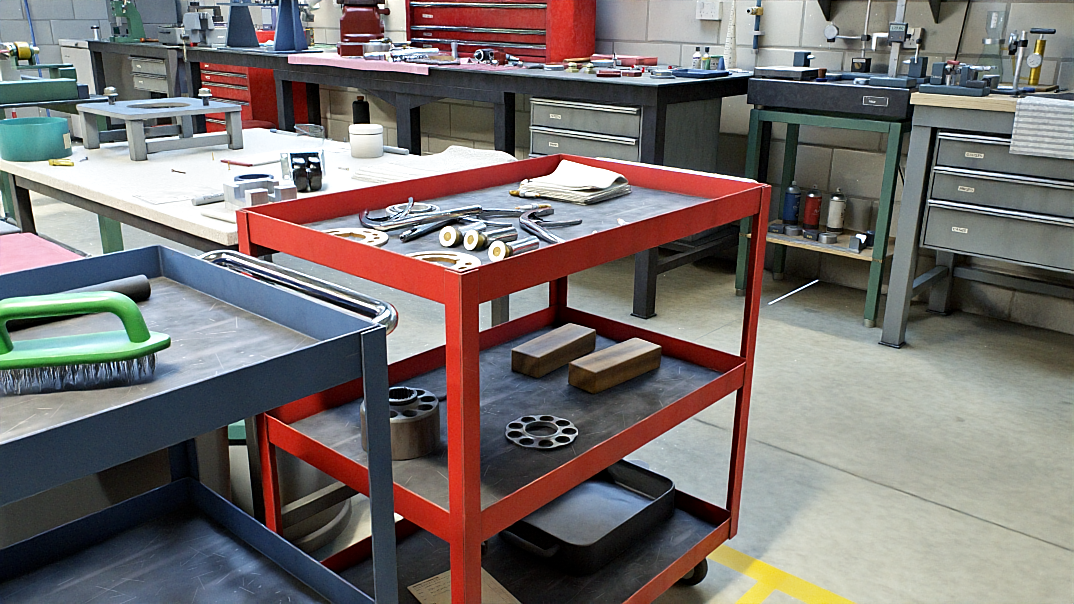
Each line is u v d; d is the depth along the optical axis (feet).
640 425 4.773
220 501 3.995
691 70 12.071
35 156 6.827
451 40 15.172
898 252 10.276
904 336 10.644
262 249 5.137
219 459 4.569
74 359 2.656
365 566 5.613
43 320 3.251
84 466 2.247
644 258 11.209
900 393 9.309
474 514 3.849
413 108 13.541
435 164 6.559
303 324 3.183
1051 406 9.048
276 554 3.749
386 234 4.504
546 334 5.995
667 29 13.855
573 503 6.323
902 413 8.848
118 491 4.174
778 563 6.430
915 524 6.940
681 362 5.941
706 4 13.194
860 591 6.132
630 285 12.800
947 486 7.500
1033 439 8.344
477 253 4.255
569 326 6.150
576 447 4.779
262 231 4.377
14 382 2.758
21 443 2.117
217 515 4.051
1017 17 10.663
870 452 8.060
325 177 6.357
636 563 5.678
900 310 10.419
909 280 10.314
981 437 8.370
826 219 12.854
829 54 12.265
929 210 10.012
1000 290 11.505
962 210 9.777
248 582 3.633
